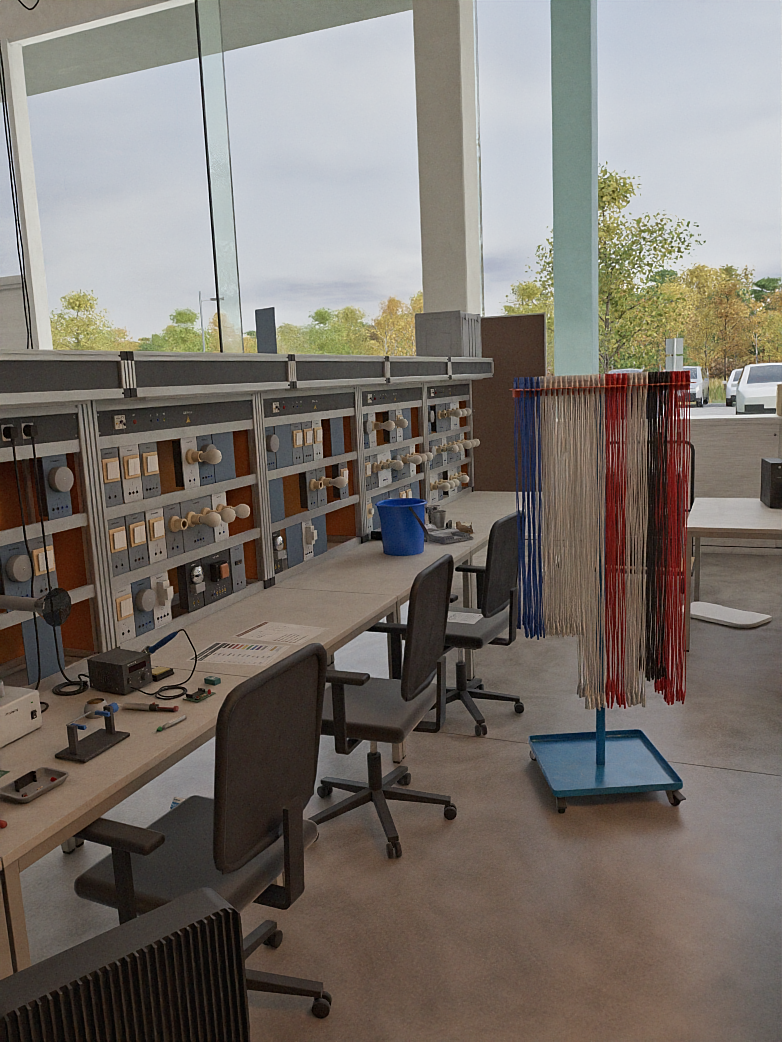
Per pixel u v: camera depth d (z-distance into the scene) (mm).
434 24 7590
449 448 5869
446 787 3436
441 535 4678
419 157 7849
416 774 3560
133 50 11006
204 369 3018
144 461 2999
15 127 10224
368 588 3708
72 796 1915
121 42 10733
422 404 5548
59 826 1815
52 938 2585
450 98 7648
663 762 3387
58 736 2253
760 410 22013
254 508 3721
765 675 4512
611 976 2322
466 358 5794
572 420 3248
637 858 2879
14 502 2786
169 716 2359
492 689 4483
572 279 9520
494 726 4011
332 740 3932
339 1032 2164
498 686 4522
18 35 10016
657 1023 2147
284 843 2019
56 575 2636
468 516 5480
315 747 2213
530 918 2586
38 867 2977
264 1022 2209
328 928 2580
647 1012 2186
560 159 9349
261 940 2415
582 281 9482
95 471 2759
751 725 3896
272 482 3832
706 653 4897
